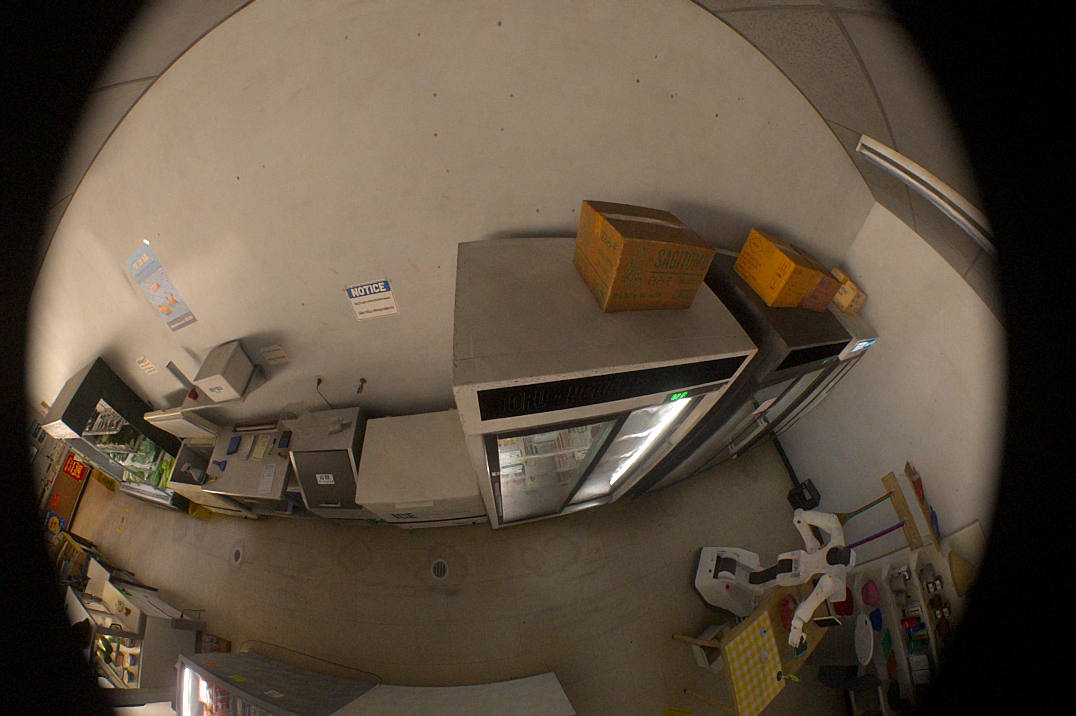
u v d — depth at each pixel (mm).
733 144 804
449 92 652
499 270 883
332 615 1502
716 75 584
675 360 661
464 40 530
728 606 1384
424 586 1792
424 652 1470
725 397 1074
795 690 828
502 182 937
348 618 1521
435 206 957
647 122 780
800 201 978
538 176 938
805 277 750
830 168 748
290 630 1311
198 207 535
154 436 1135
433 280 1211
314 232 874
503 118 753
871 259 1009
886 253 823
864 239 1039
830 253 1298
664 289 731
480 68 610
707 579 1576
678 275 698
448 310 1360
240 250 771
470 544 2040
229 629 1075
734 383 1009
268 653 1112
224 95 332
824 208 980
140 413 974
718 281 1040
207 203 551
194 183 462
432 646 1508
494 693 1175
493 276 858
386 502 1396
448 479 1506
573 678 1394
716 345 712
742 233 1192
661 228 675
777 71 477
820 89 363
